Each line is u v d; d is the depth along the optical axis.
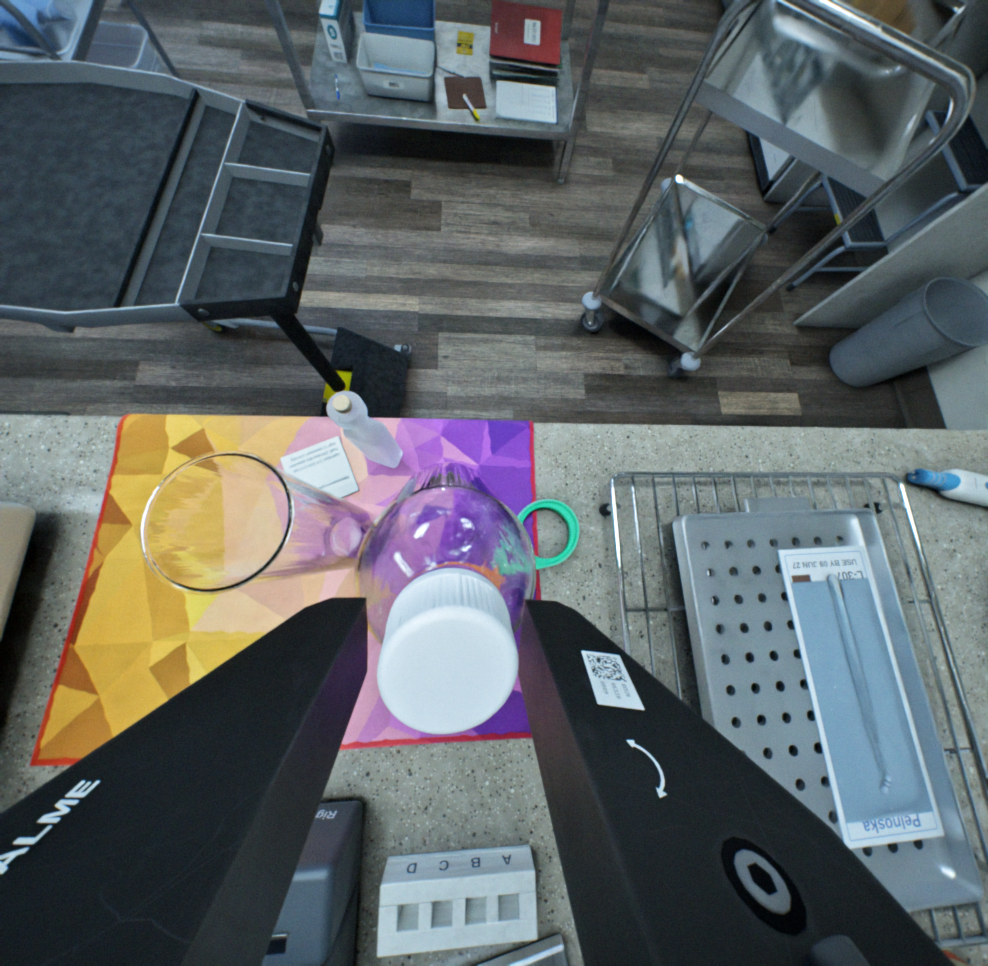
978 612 0.320
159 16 1.624
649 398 1.375
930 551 0.330
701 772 0.051
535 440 0.323
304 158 0.605
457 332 1.372
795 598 0.272
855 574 0.281
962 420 1.289
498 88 1.408
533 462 0.317
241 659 0.065
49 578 0.265
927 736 0.252
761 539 0.283
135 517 0.278
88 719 0.246
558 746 0.062
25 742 0.241
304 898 0.186
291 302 0.528
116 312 0.491
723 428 0.343
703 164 1.694
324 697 0.062
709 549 0.277
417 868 0.233
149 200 0.560
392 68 1.382
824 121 0.700
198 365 1.255
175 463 0.291
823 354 1.493
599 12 1.085
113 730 0.246
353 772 0.252
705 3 1.988
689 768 0.052
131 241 0.541
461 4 1.816
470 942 0.219
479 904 0.234
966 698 0.271
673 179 1.406
